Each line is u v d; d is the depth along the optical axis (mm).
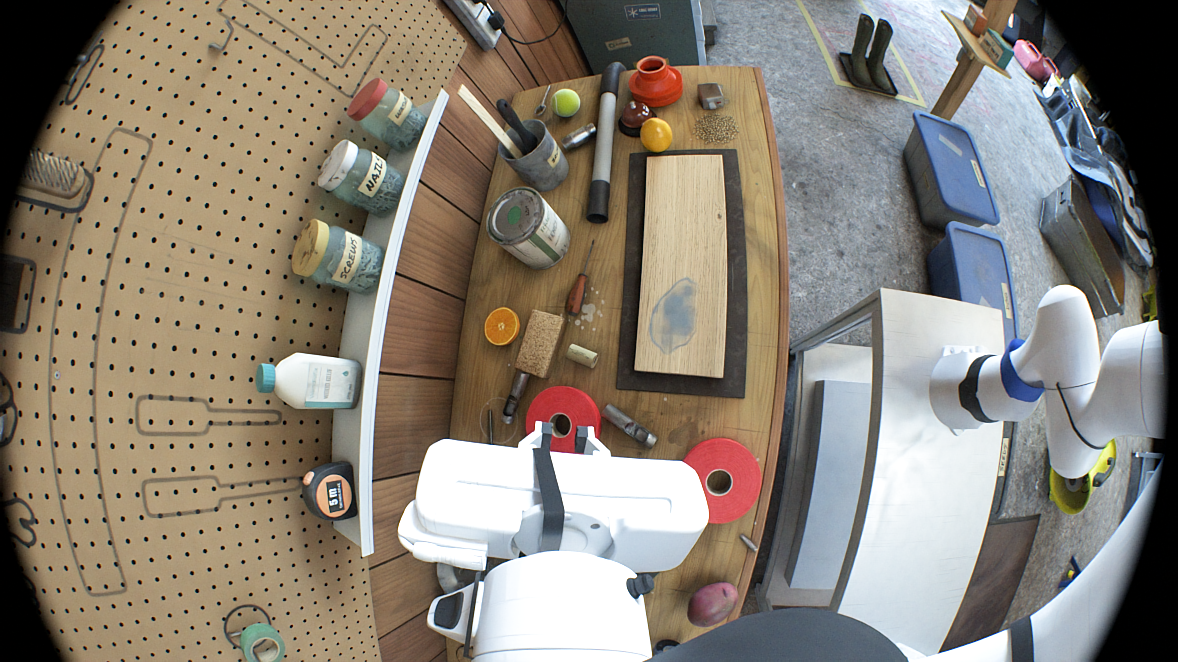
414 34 367
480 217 698
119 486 112
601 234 597
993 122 678
